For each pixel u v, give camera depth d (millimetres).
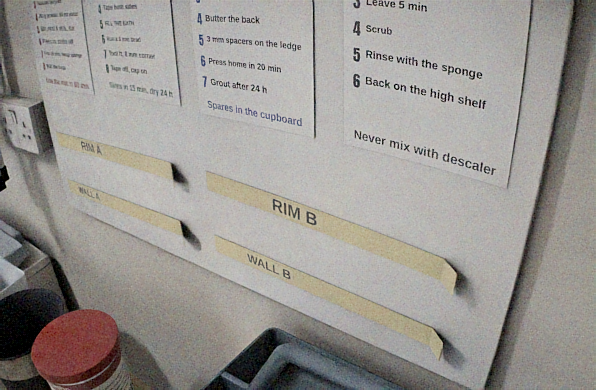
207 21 447
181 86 518
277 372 499
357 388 439
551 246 405
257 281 634
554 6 285
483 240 427
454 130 383
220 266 661
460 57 345
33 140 735
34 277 981
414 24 348
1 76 760
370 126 424
